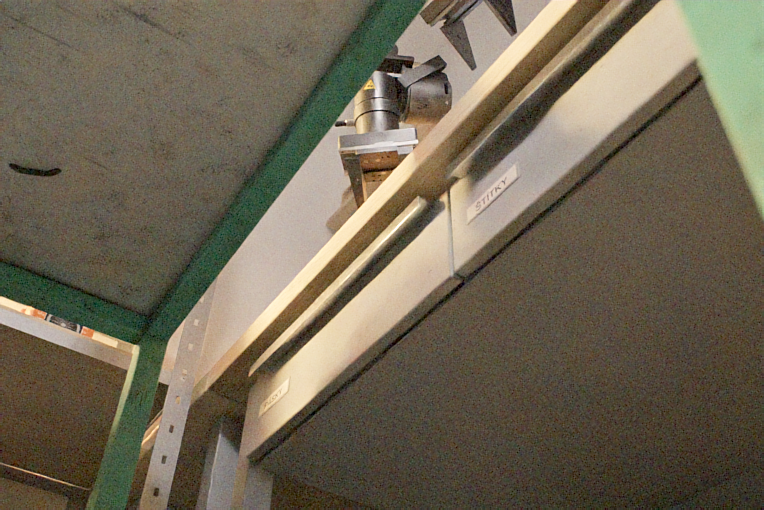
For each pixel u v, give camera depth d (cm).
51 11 71.9
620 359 92.6
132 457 89.0
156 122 80.3
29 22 72.7
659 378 95.0
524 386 96.6
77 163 84.2
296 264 221.4
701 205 75.8
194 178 85.3
